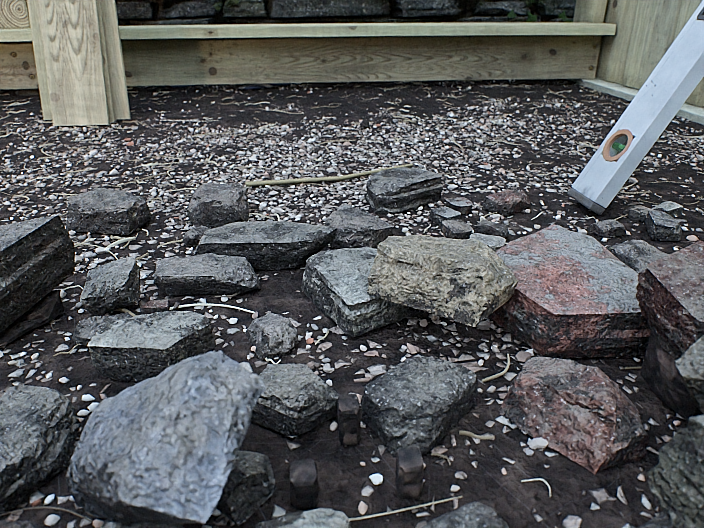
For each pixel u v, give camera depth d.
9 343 0.499
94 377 0.456
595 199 0.760
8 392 0.384
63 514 0.335
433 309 0.461
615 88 1.686
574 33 1.721
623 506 0.338
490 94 1.686
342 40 1.732
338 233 0.665
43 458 0.350
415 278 0.471
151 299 0.569
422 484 0.338
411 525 0.327
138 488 0.261
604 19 1.805
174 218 0.770
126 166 1.004
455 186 0.885
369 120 1.364
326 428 0.400
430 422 0.374
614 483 0.354
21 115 1.433
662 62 0.743
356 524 0.327
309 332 0.513
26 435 0.350
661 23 1.529
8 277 0.479
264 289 0.585
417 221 0.758
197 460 0.269
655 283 0.404
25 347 0.494
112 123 1.336
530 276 0.493
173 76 1.726
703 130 1.266
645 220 0.749
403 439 0.375
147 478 0.264
